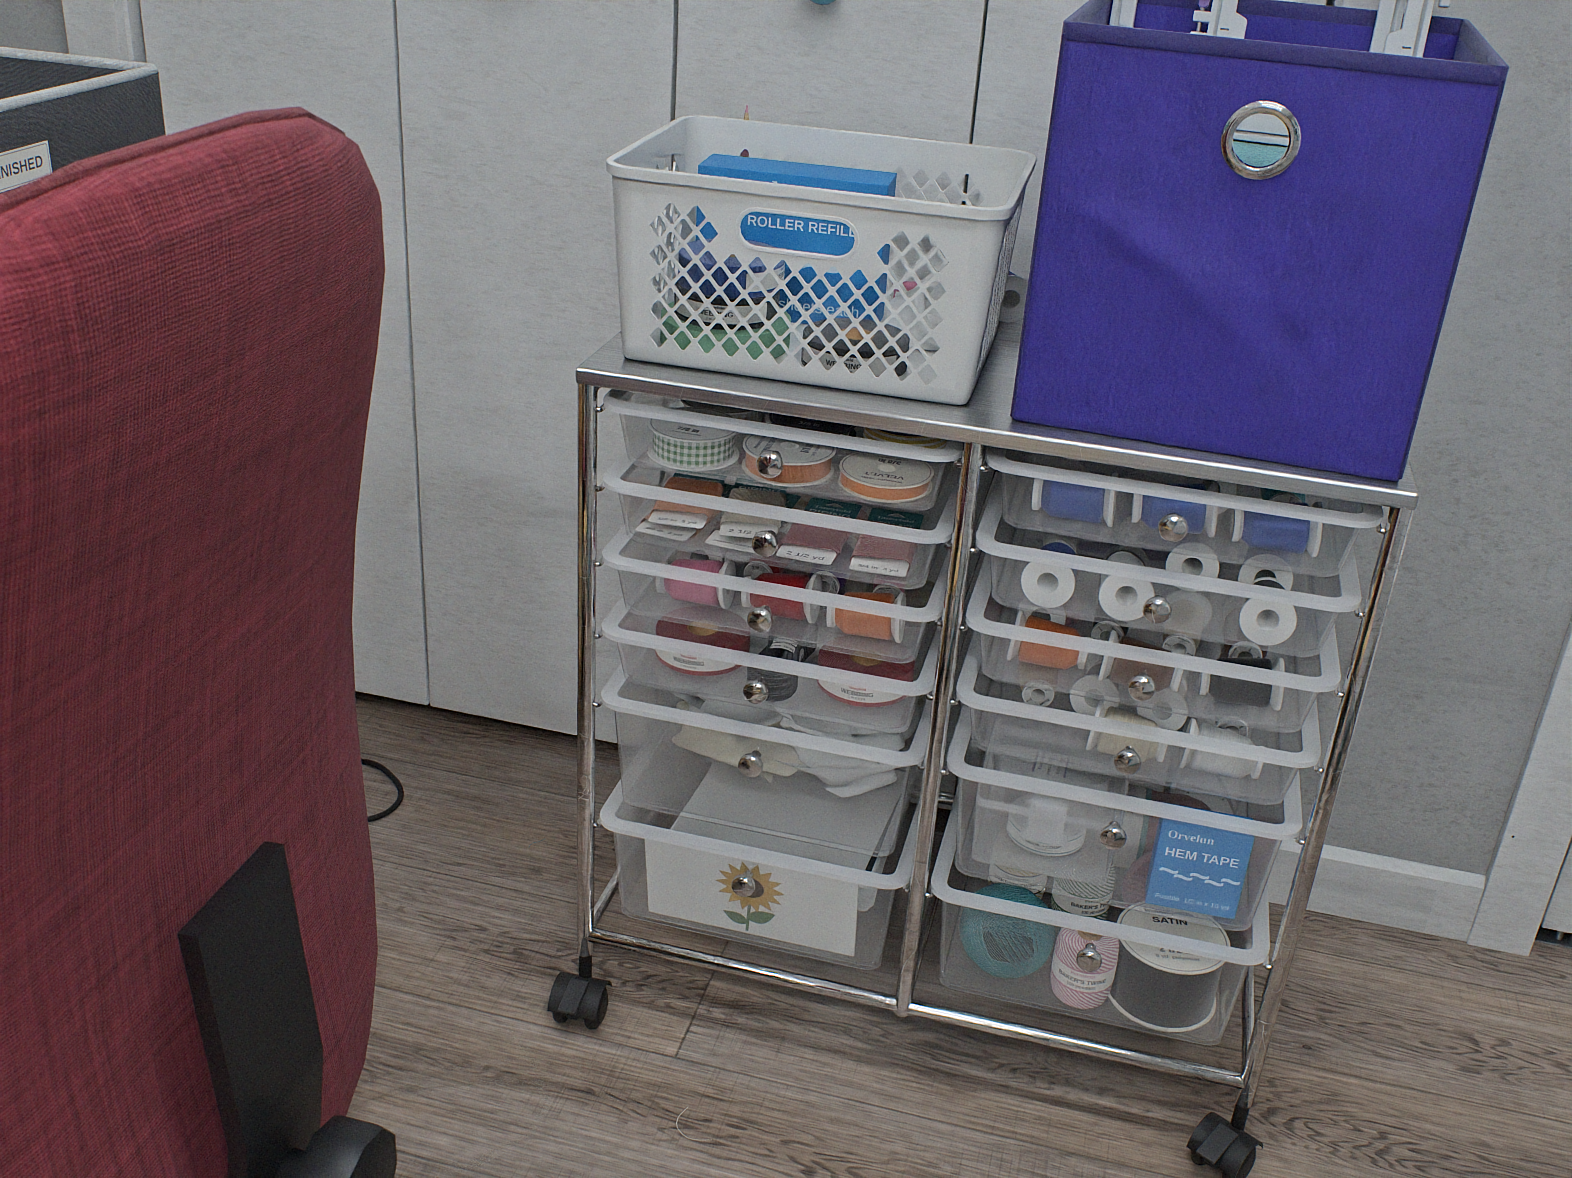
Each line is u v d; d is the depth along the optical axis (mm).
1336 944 1671
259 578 548
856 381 1189
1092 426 1144
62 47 1667
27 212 380
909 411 1167
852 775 1422
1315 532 1154
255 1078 576
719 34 1495
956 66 1452
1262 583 1213
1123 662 1238
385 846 1723
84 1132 526
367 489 1827
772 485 1244
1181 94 1030
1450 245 1021
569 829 1771
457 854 1718
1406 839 1664
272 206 461
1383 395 1074
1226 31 1228
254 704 578
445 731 1935
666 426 1263
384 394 1765
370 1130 611
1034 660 1268
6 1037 479
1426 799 1638
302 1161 596
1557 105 1328
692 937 1618
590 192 1598
